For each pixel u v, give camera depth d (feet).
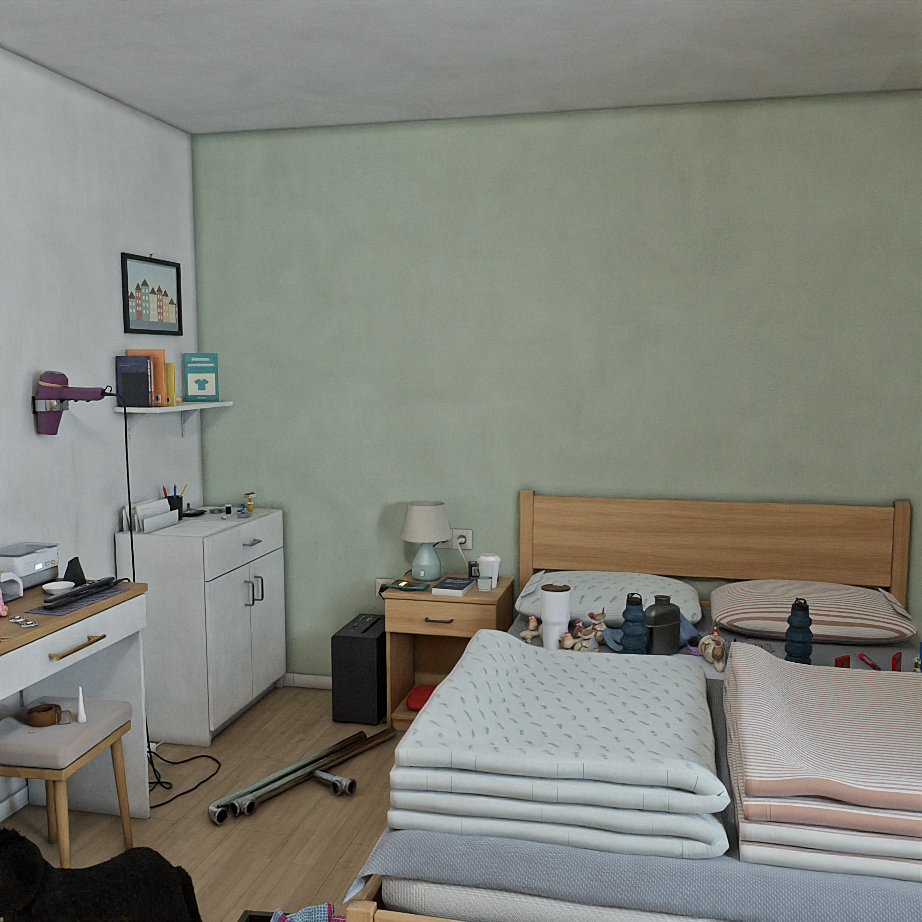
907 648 9.988
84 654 8.293
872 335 11.049
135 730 9.383
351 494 12.819
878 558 11.171
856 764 6.366
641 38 8.941
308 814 9.568
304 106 11.330
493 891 5.787
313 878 8.387
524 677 8.096
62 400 9.692
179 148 12.491
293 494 13.021
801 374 11.283
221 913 7.858
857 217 10.943
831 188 10.974
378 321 12.451
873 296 10.999
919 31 8.756
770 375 11.367
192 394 12.630
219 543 11.227
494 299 12.053
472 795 6.047
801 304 11.194
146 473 11.910
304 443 12.896
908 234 10.837
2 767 7.783
